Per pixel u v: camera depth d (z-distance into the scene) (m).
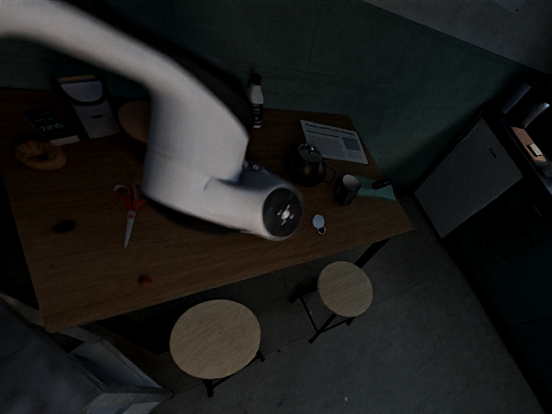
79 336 0.883
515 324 2.069
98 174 0.676
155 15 0.675
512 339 2.119
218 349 0.905
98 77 0.613
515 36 1.320
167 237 0.690
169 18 0.691
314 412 1.374
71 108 0.623
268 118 1.018
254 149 0.929
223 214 0.295
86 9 0.172
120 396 0.611
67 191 0.632
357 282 1.270
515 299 1.993
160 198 0.267
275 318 1.474
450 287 2.218
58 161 0.629
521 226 1.803
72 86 0.588
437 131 1.773
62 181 0.635
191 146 0.257
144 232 0.671
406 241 2.199
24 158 0.598
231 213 0.296
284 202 0.315
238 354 0.925
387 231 1.065
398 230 1.097
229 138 0.275
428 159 2.077
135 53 0.199
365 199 1.082
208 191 0.277
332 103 1.173
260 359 1.342
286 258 0.819
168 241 0.688
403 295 1.954
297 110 1.122
